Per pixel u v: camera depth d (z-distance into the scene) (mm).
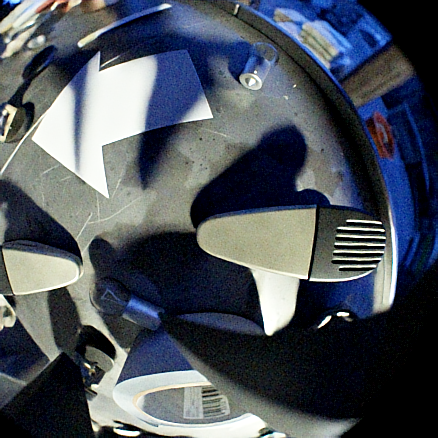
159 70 86
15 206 96
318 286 90
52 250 87
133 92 88
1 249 63
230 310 93
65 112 90
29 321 102
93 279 95
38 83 92
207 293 93
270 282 91
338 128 85
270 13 853
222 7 78
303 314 91
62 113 90
